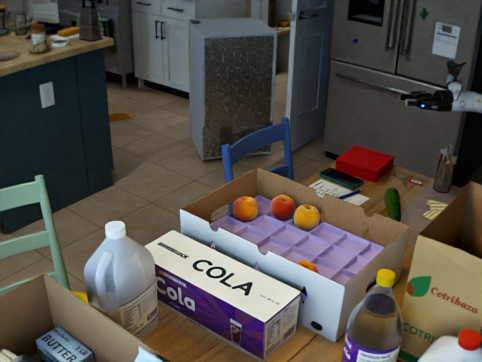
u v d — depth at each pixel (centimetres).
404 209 188.1
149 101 487.7
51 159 314.9
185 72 470.1
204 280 134.1
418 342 118.8
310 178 205.6
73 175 331.5
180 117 456.8
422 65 318.7
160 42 473.5
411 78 329.5
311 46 375.1
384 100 344.2
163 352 131.4
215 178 368.8
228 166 183.9
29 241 167.5
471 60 298.5
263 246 156.0
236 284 133.1
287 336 134.3
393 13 316.6
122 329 108.5
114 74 552.9
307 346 133.8
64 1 512.6
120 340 111.0
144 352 98.5
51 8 554.9
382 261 139.7
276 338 129.8
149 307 132.4
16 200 161.8
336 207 160.3
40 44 289.3
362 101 354.6
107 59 504.4
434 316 113.5
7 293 116.6
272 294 130.2
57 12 550.9
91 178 343.2
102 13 483.7
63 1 513.5
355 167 206.1
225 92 365.9
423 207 189.5
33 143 301.6
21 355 125.7
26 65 277.1
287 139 205.2
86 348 121.8
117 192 351.5
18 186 160.2
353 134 369.0
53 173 319.5
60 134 313.5
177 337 135.7
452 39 300.4
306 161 392.4
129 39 491.8
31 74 284.7
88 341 121.1
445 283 108.7
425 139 336.8
